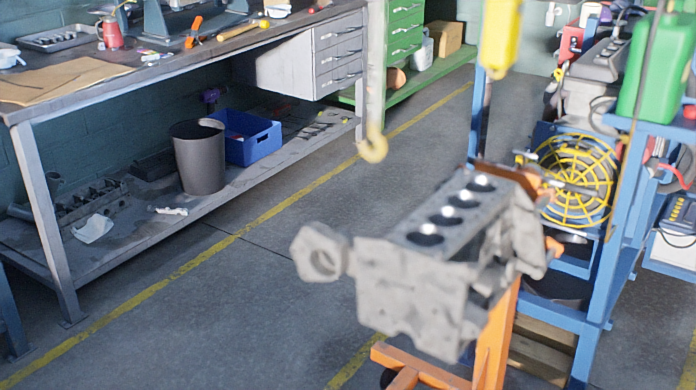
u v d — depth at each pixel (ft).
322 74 11.044
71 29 9.122
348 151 12.548
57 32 8.951
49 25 8.997
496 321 5.664
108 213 9.161
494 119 13.983
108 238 8.721
